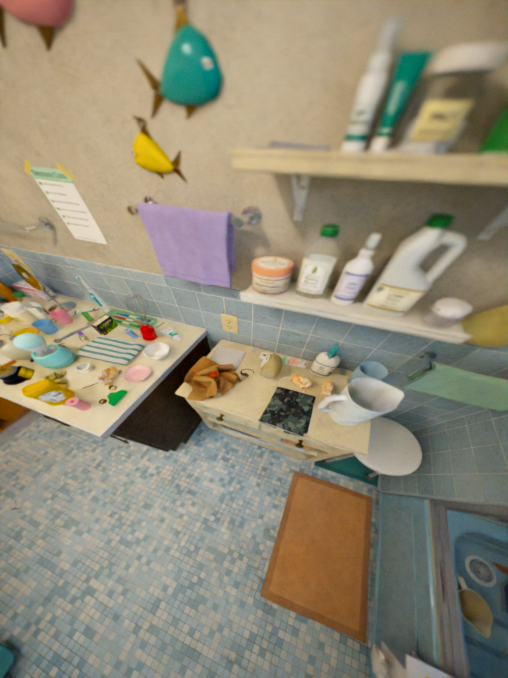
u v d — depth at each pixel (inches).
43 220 27.88
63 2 12.29
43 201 25.71
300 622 34.49
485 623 29.87
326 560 39.27
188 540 41.27
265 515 44.09
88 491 46.71
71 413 26.40
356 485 48.03
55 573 38.02
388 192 14.90
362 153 10.30
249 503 45.49
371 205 15.81
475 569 37.00
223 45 11.98
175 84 13.38
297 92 12.52
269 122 13.92
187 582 37.42
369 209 16.05
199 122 15.05
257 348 37.03
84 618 34.55
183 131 15.76
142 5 11.74
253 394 30.59
